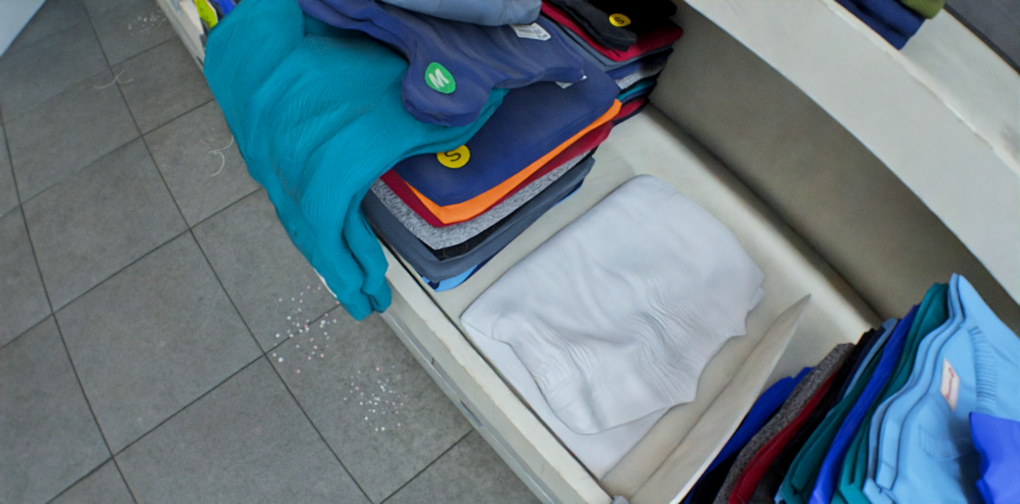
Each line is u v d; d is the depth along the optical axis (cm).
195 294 79.4
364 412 75.3
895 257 54.8
